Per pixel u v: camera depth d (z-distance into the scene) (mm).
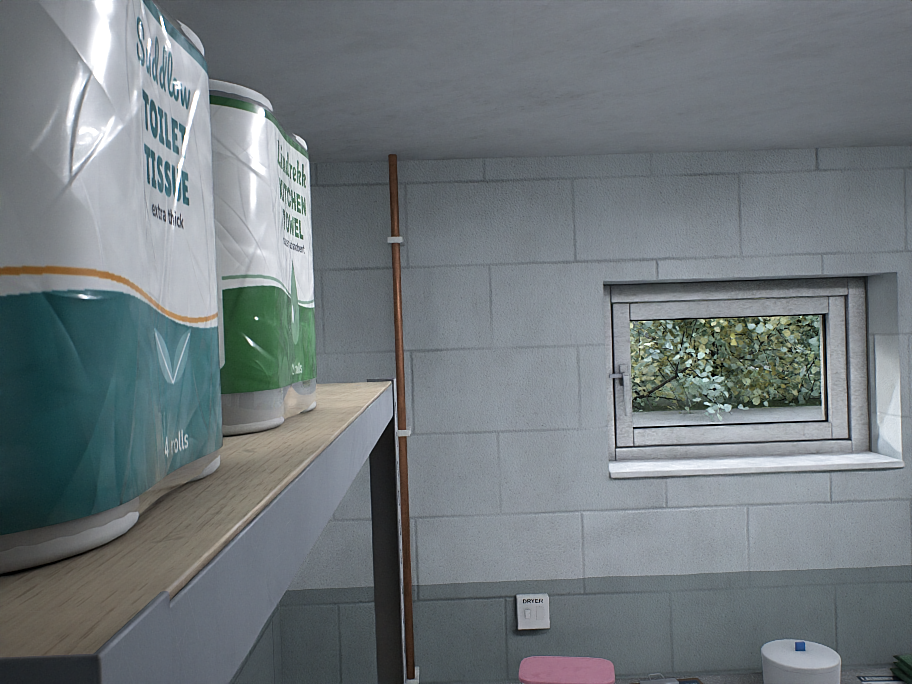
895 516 2177
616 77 1486
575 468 2159
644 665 2171
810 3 1169
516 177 2143
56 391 222
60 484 222
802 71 1488
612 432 2320
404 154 2065
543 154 2121
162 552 233
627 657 2170
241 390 506
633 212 2150
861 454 2281
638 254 2152
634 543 2165
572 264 2150
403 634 1029
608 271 2152
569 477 2159
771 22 1239
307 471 384
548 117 1751
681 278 2156
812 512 2173
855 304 2327
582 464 2159
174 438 306
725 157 2152
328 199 2135
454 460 2153
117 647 155
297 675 2155
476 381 2150
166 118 310
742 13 1199
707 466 2173
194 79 344
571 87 1538
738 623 2174
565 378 2154
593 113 1731
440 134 1869
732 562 2171
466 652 2162
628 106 1685
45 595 196
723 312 2334
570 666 1984
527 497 2158
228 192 501
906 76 1540
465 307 2146
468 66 1396
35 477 216
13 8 214
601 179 2147
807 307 2338
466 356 2149
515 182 2143
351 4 1118
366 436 669
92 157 235
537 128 1844
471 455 2153
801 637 2178
